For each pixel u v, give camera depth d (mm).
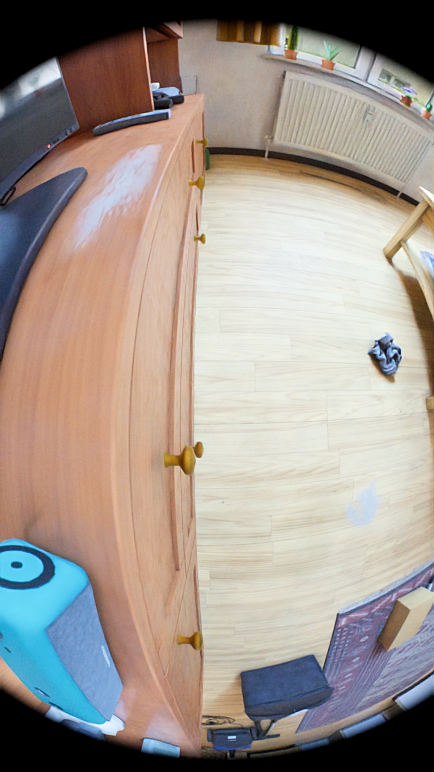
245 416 677
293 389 696
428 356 741
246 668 454
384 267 824
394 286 804
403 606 450
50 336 124
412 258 675
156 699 59
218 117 698
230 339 721
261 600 553
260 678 381
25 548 79
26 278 135
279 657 472
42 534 99
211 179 916
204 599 552
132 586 101
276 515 620
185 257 385
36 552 81
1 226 136
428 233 960
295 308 751
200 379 695
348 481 642
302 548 597
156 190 155
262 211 857
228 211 850
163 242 209
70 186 144
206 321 732
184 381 418
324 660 448
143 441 169
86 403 117
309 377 704
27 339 124
